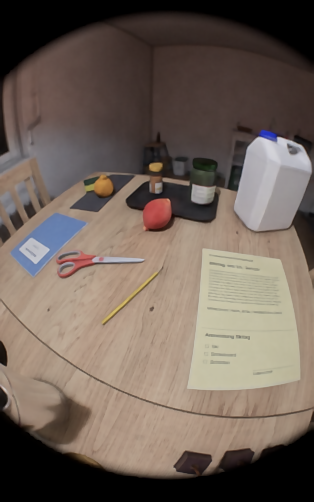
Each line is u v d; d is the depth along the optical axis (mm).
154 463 84
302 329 239
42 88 590
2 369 76
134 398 175
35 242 395
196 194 494
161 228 450
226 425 135
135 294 304
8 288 282
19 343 200
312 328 235
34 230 433
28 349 198
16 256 352
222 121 2040
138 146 2280
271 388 170
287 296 299
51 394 129
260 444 89
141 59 1344
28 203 847
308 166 320
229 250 397
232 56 1195
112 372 202
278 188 349
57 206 539
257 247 407
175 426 141
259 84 1401
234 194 615
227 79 1527
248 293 311
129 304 293
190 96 1900
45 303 275
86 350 223
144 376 203
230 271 351
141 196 562
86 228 446
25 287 293
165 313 284
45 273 328
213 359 222
